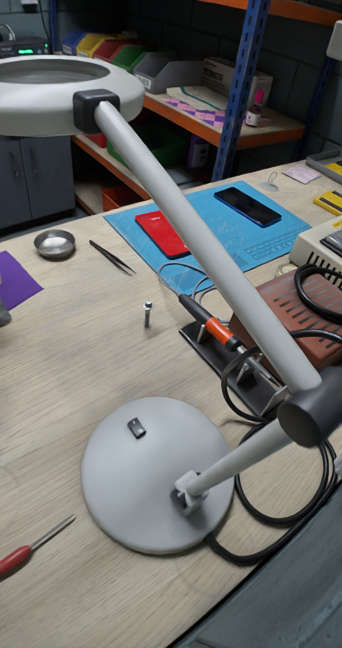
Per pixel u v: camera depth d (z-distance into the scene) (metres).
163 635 0.276
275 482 0.381
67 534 0.325
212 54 1.365
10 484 0.349
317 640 0.113
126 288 0.566
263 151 1.375
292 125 1.139
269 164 1.378
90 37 1.474
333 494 0.374
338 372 0.143
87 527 0.331
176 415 0.404
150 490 0.341
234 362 0.323
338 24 0.181
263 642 0.150
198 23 1.349
